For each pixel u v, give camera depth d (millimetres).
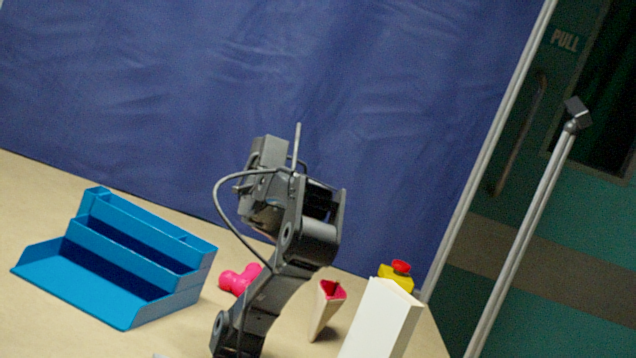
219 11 3833
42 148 3878
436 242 4021
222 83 3873
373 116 3926
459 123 3942
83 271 3319
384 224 3984
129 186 3921
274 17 3851
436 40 3887
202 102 3876
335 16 3849
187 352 3154
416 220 3993
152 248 3439
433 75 3904
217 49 3850
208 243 3399
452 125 3941
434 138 3944
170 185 3917
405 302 3316
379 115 3925
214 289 3532
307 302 3684
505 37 3900
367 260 4003
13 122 3856
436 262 3989
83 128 3865
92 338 3042
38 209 3572
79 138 3869
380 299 3357
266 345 3346
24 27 3797
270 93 3887
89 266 3357
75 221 3354
